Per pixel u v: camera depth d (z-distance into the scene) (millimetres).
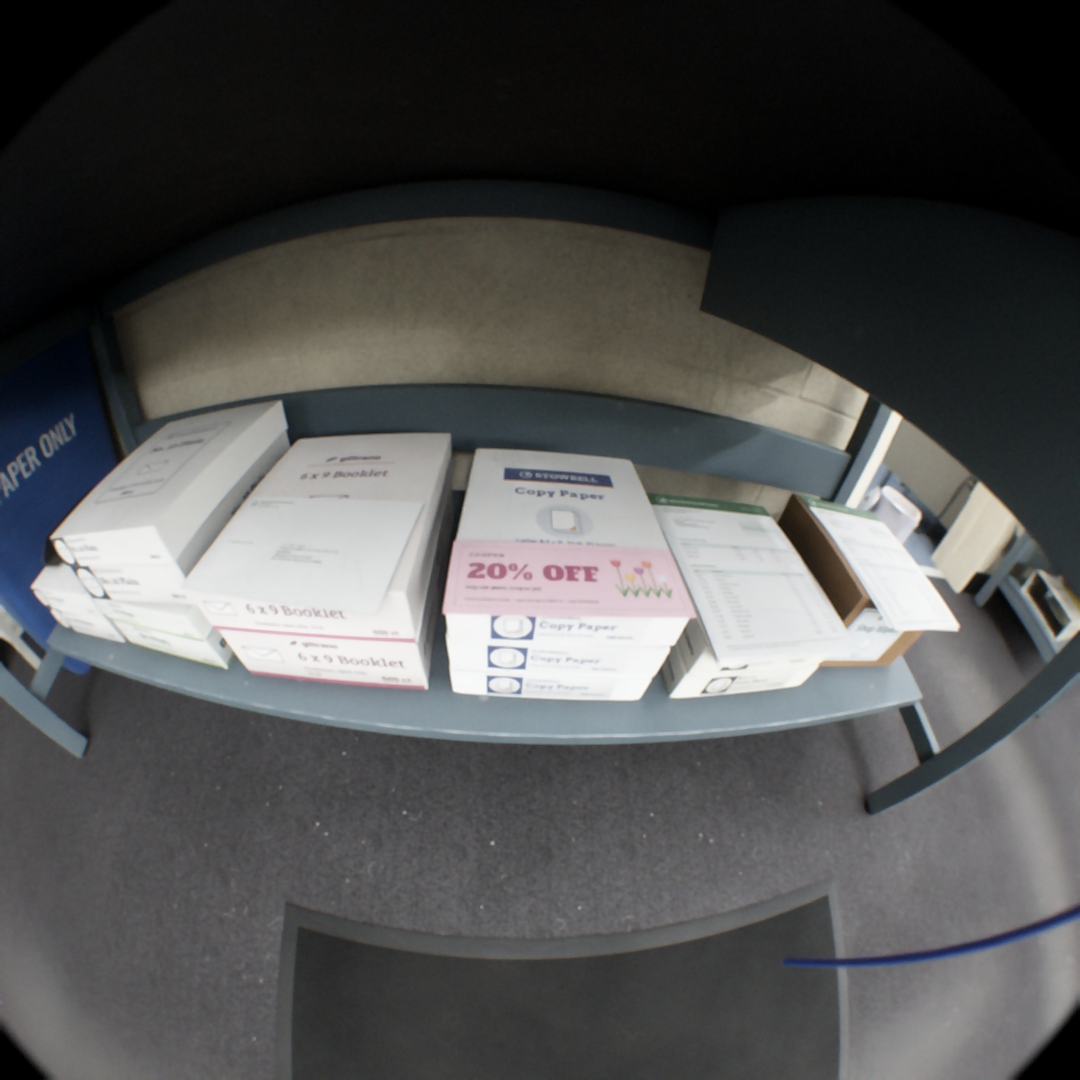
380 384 642
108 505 274
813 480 681
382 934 372
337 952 335
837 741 618
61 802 311
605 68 76
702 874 462
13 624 383
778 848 479
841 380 583
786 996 283
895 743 601
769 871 453
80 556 256
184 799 436
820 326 213
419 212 371
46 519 384
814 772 574
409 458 461
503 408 610
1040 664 763
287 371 598
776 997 286
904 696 440
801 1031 226
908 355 137
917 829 447
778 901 410
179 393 578
